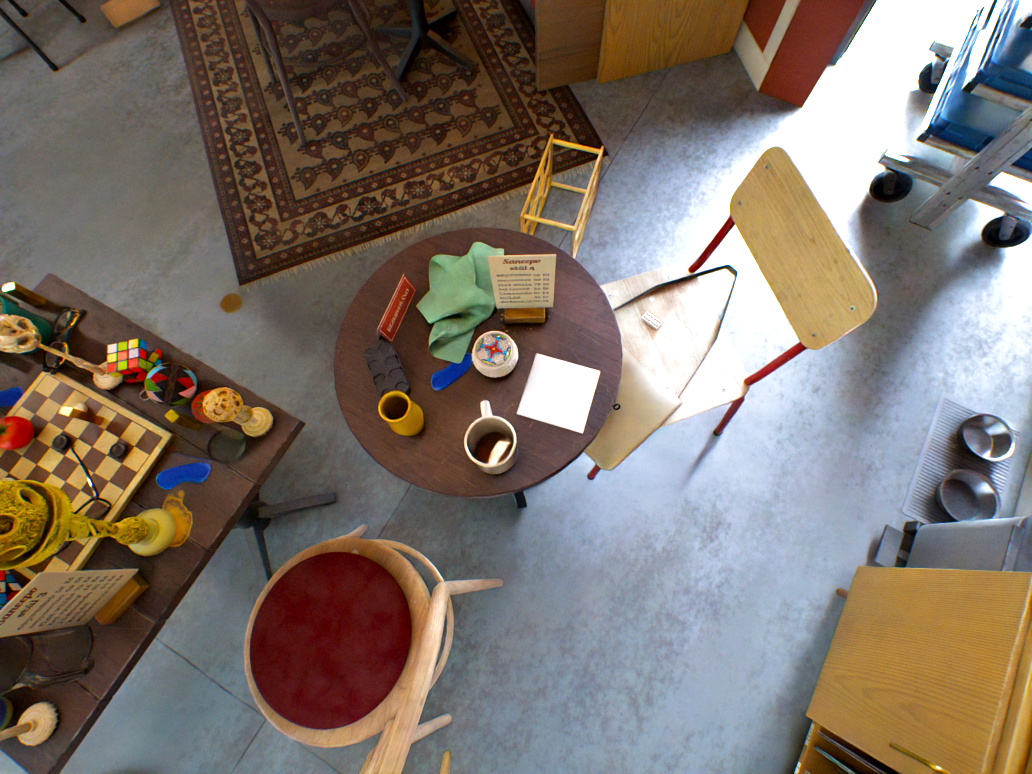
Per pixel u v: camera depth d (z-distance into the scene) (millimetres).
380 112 2074
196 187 1994
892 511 1541
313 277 1853
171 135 2078
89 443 899
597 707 1406
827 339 947
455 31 2200
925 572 1096
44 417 917
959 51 1703
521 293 889
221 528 859
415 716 632
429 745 1391
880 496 1555
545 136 2011
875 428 1620
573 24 1854
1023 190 1872
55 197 2000
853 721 1078
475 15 2225
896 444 1602
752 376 1182
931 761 865
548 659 1447
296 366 1748
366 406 917
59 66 2216
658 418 1150
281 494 1614
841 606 1465
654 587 1496
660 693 1412
